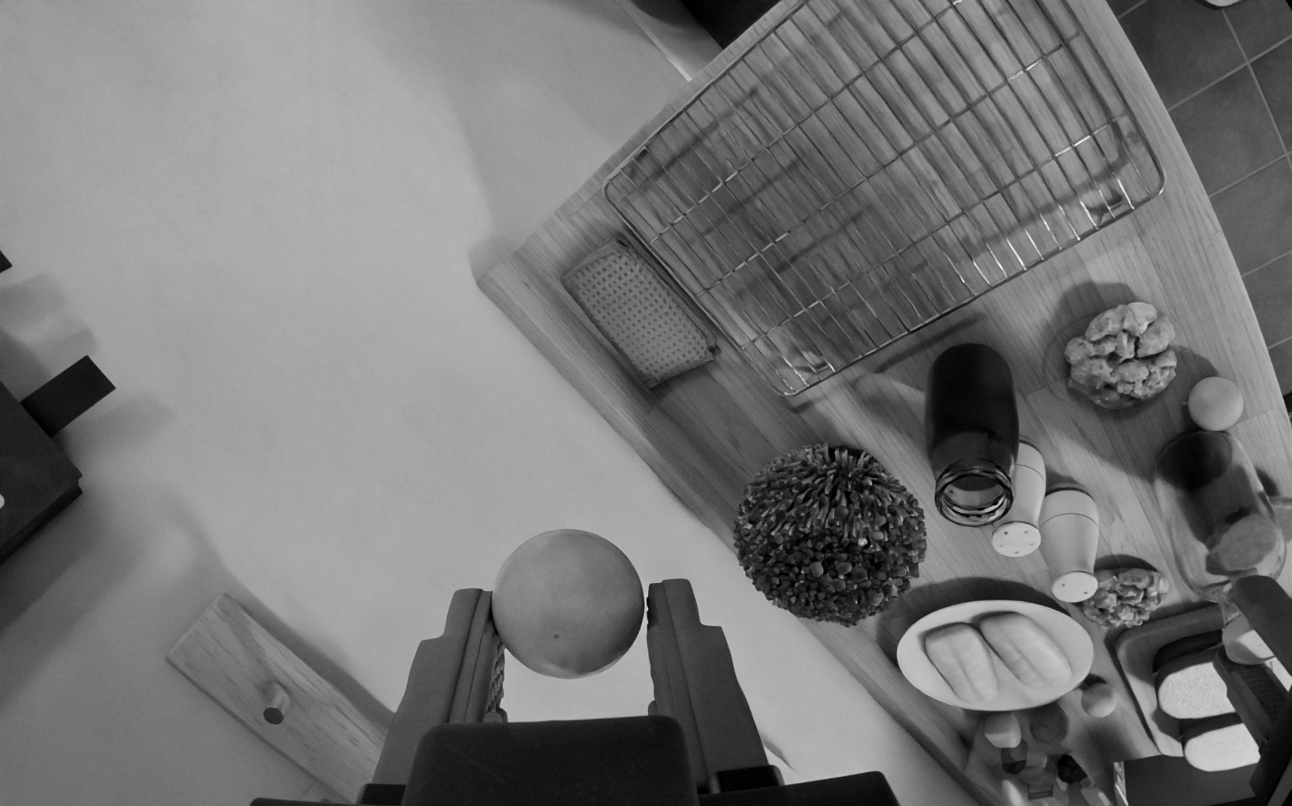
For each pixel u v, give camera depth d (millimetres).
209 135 392
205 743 264
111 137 340
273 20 468
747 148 413
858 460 467
